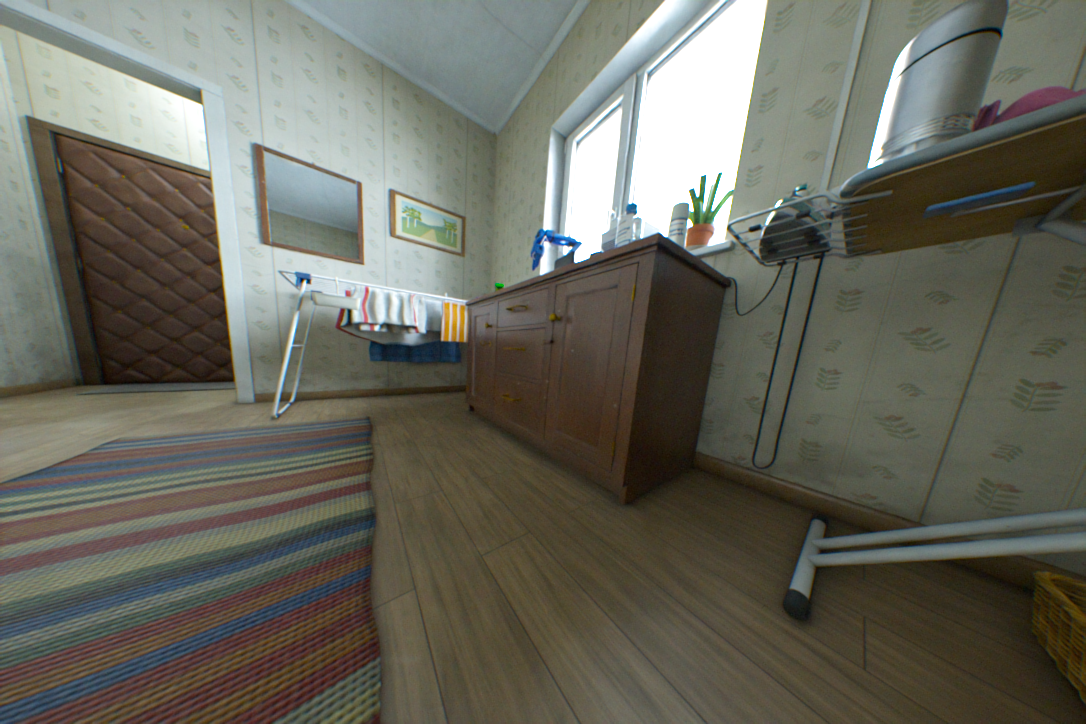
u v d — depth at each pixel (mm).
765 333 753
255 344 1442
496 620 358
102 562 411
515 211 1867
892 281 573
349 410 1414
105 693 264
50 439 856
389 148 1655
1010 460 476
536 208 1656
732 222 460
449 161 1879
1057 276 439
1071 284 431
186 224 1816
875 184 330
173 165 1740
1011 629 384
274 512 550
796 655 335
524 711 269
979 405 498
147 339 1793
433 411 1488
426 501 624
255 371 1461
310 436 993
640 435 639
